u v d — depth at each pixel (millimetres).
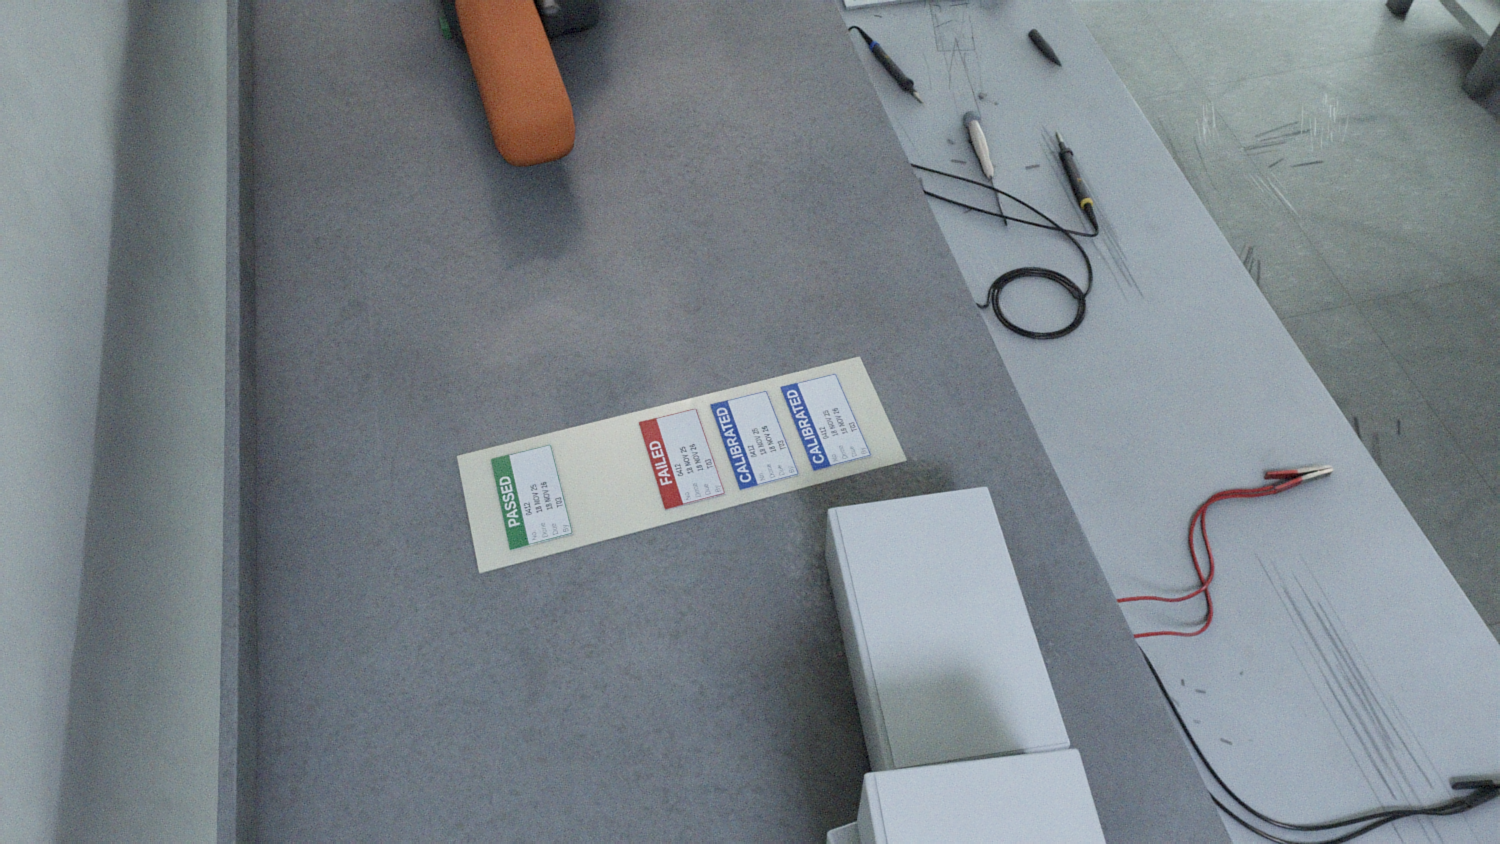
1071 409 1028
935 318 536
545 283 552
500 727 428
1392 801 831
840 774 417
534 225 574
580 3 638
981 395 511
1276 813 827
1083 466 994
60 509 456
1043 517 476
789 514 478
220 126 803
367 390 517
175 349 620
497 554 468
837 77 634
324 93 631
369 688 438
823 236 567
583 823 408
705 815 409
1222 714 868
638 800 412
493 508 481
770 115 617
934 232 567
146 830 473
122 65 635
